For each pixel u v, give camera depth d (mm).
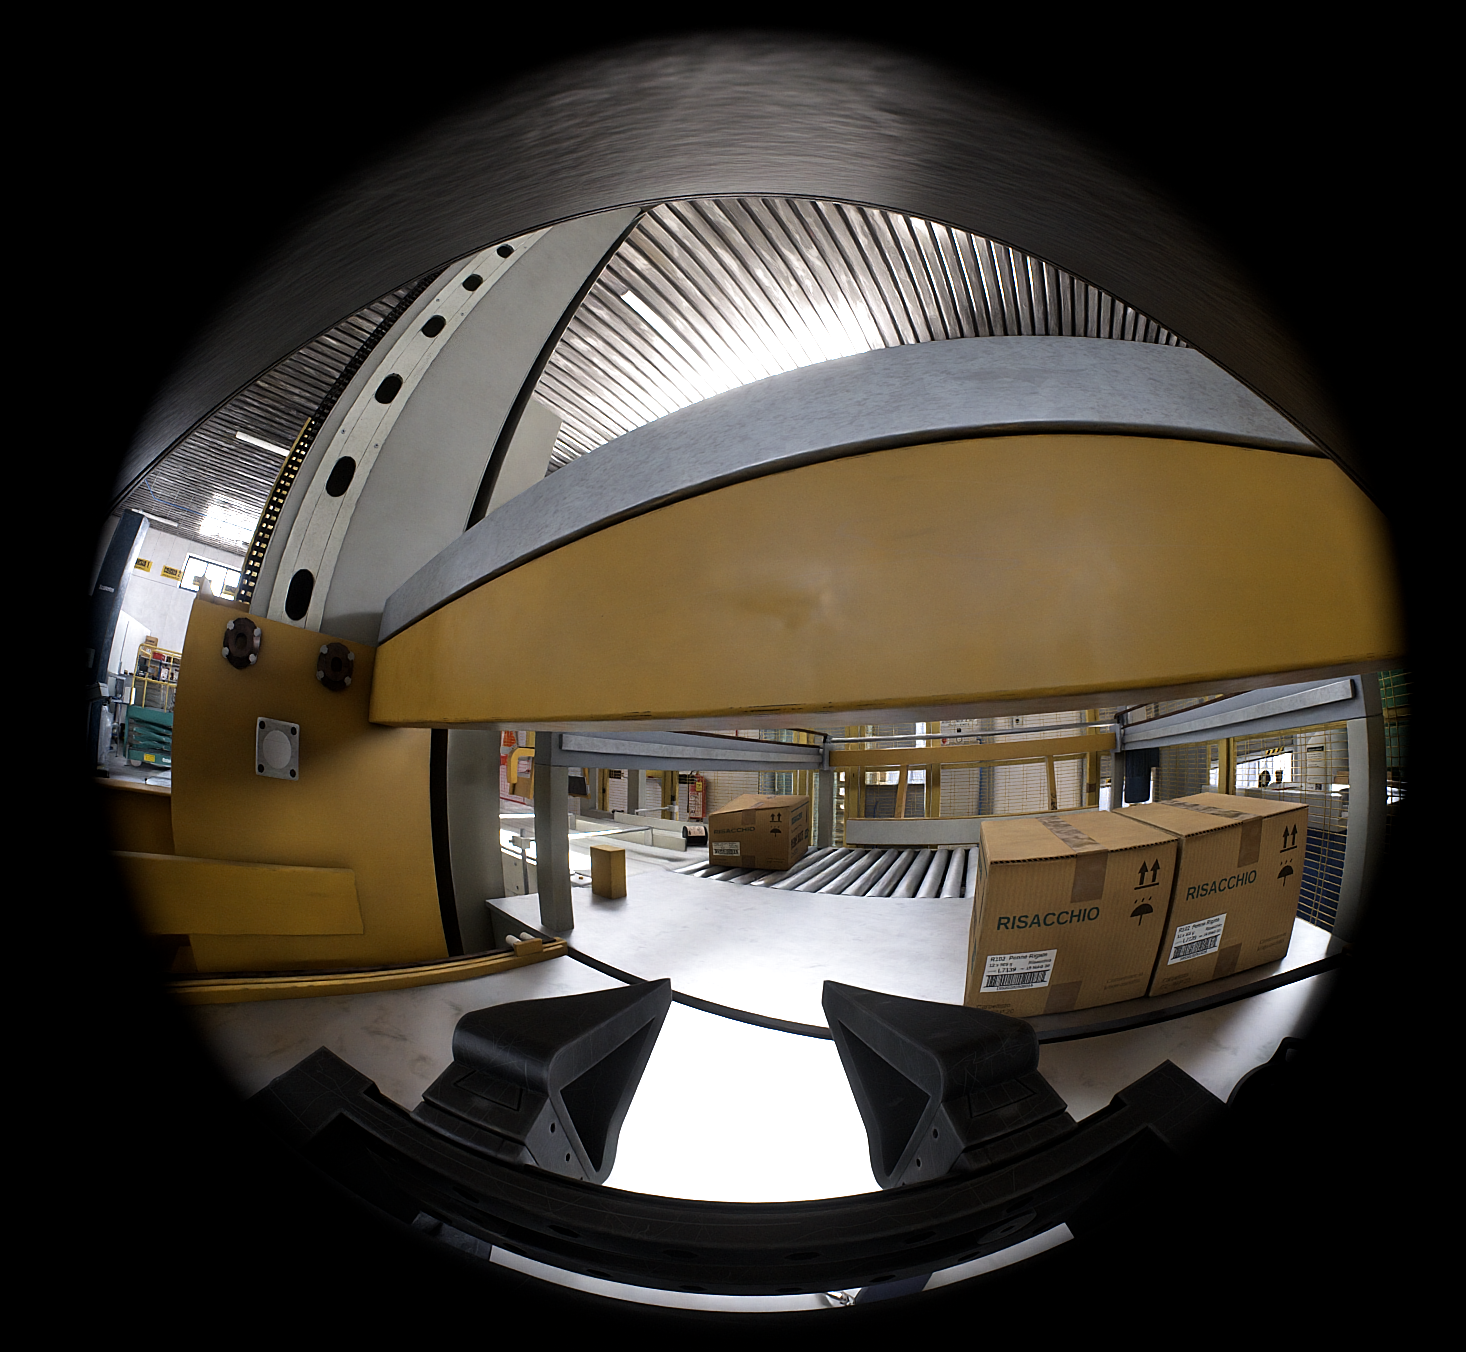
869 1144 53
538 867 804
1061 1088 201
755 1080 344
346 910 361
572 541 279
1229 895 244
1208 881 274
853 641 176
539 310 764
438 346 532
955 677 154
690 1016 500
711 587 212
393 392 601
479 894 849
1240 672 88
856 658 174
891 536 174
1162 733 1012
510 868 1426
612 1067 72
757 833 1552
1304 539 61
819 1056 392
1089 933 365
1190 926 271
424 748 599
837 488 190
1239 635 89
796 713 185
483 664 307
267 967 210
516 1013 57
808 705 180
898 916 933
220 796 226
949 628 158
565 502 281
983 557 155
